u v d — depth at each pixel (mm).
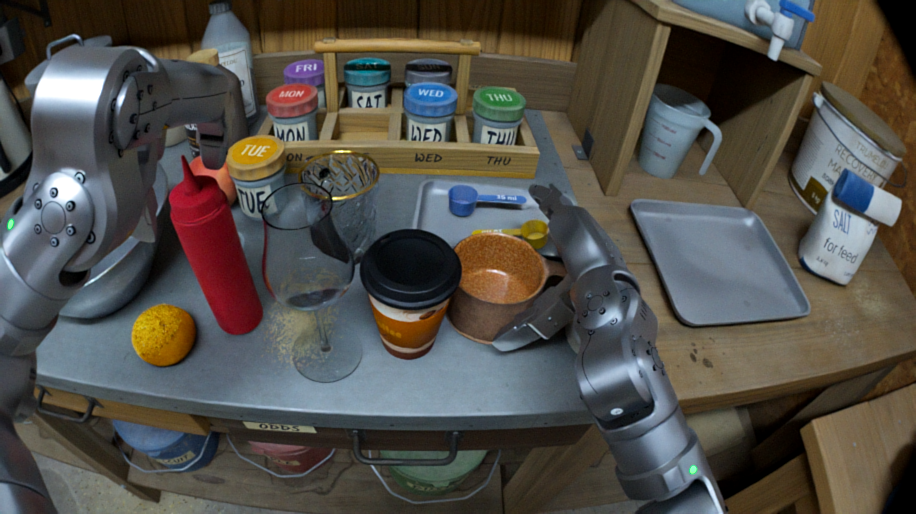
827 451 423
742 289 539
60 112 136
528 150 635
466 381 443
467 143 637
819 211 531
